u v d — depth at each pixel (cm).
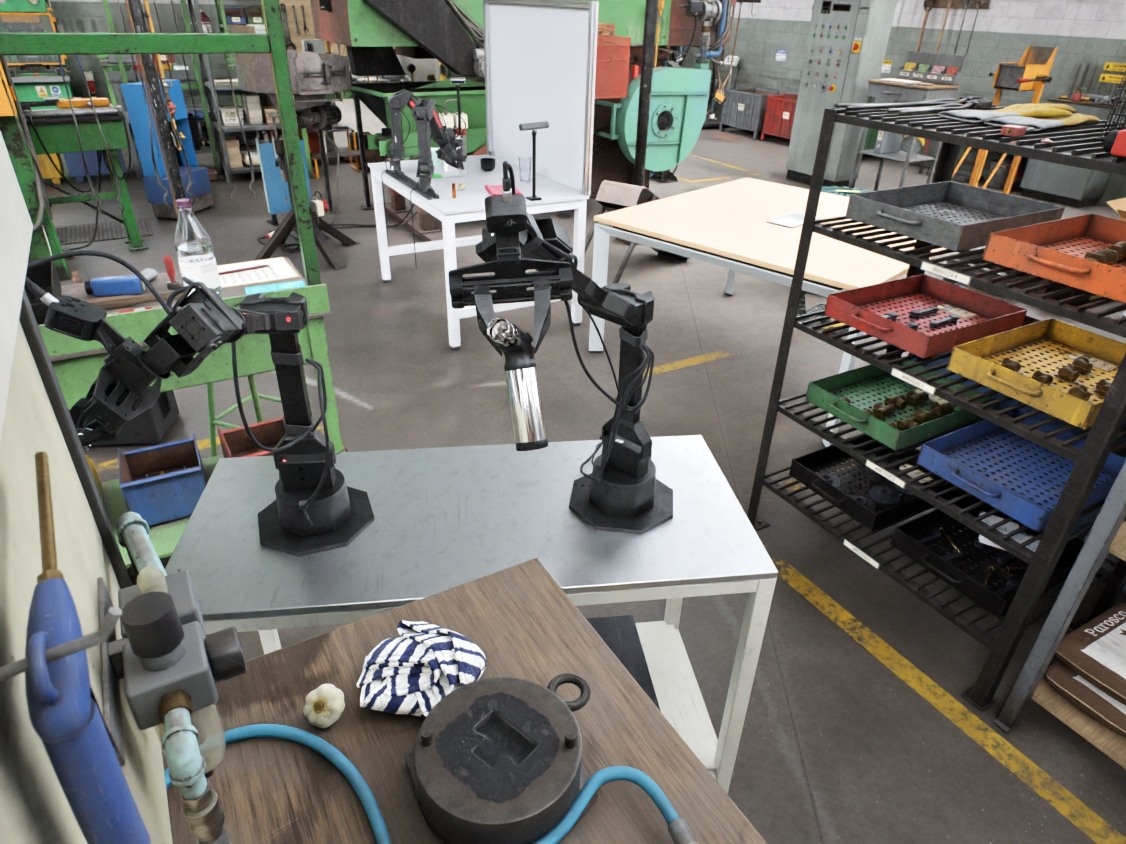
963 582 205.2
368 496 146.1
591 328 390.2
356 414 332.6
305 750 85.4
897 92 664.0
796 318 228.7
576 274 108.1
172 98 579.8
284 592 122.3
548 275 90.9
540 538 136.3
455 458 158.8
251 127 699.6
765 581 130.8
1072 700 187.6
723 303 466.8
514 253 88.3
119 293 210.9
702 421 335.6
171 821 77.7
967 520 192.2
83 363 182.4
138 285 211.3
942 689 207.5
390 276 482.2
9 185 54.7
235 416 328.2
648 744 87.3
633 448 137.8
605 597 127.8
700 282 500.3
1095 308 234.0
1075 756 190.1
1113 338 212.8
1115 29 688.3
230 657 61.4
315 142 781.0
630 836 77.7
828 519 239.3
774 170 838.8
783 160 893.1
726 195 405.3
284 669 95.4
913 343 202.3
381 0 460.7
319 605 120.0
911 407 239.1
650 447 137.4
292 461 131.0
